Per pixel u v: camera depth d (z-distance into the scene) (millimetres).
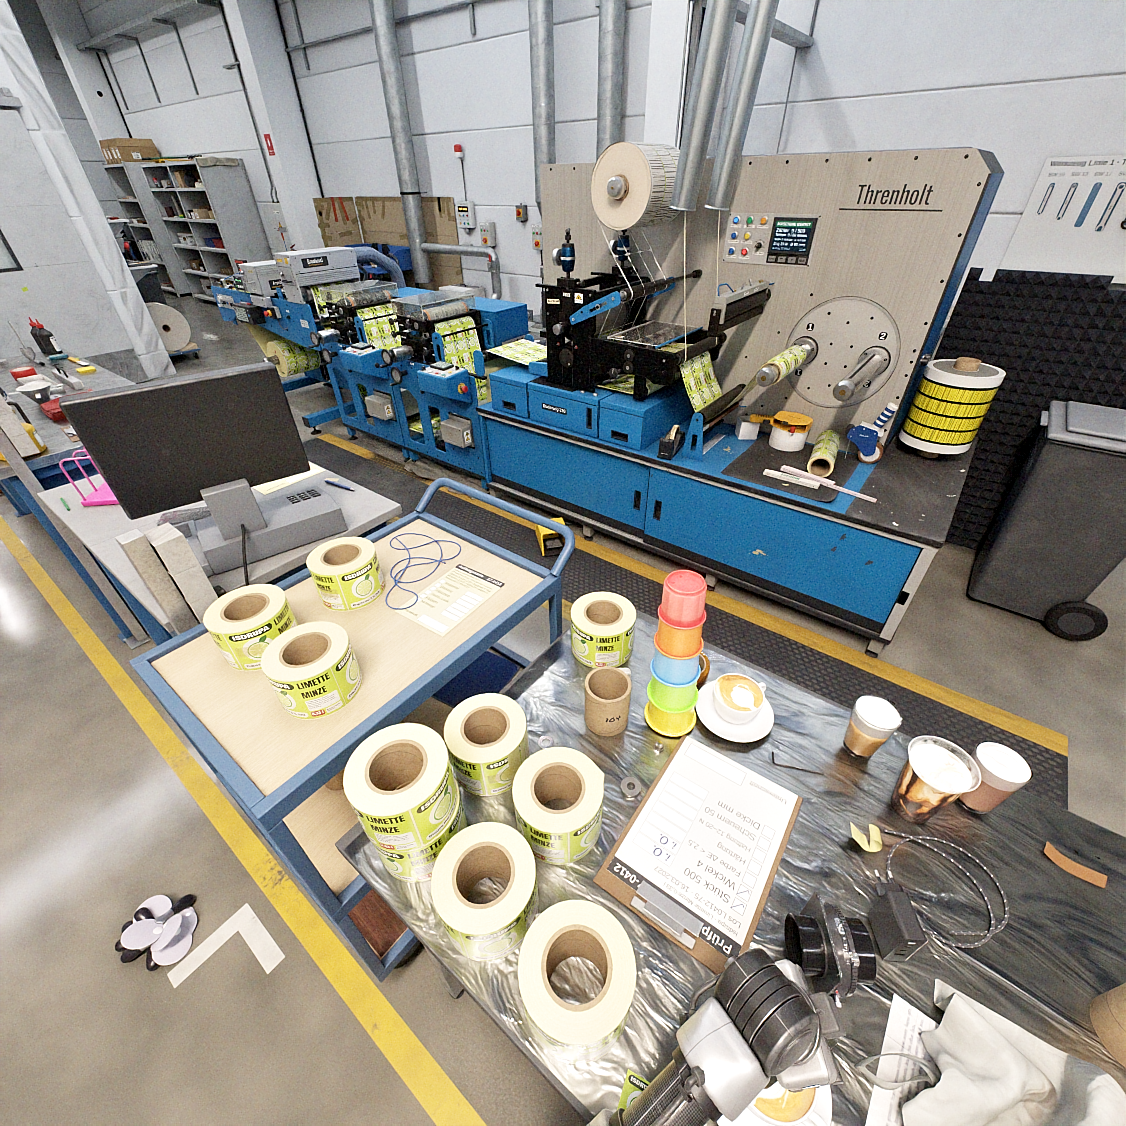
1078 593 2268
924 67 3173
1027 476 2209
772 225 2225
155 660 1035
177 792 1828
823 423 2491
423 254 6076
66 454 2026
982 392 2129
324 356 3767
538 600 1177
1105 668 2220
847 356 2294
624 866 811
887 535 1974
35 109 4452
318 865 1078
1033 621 2457
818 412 2480
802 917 690
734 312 2098
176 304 9370
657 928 745
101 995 1372
